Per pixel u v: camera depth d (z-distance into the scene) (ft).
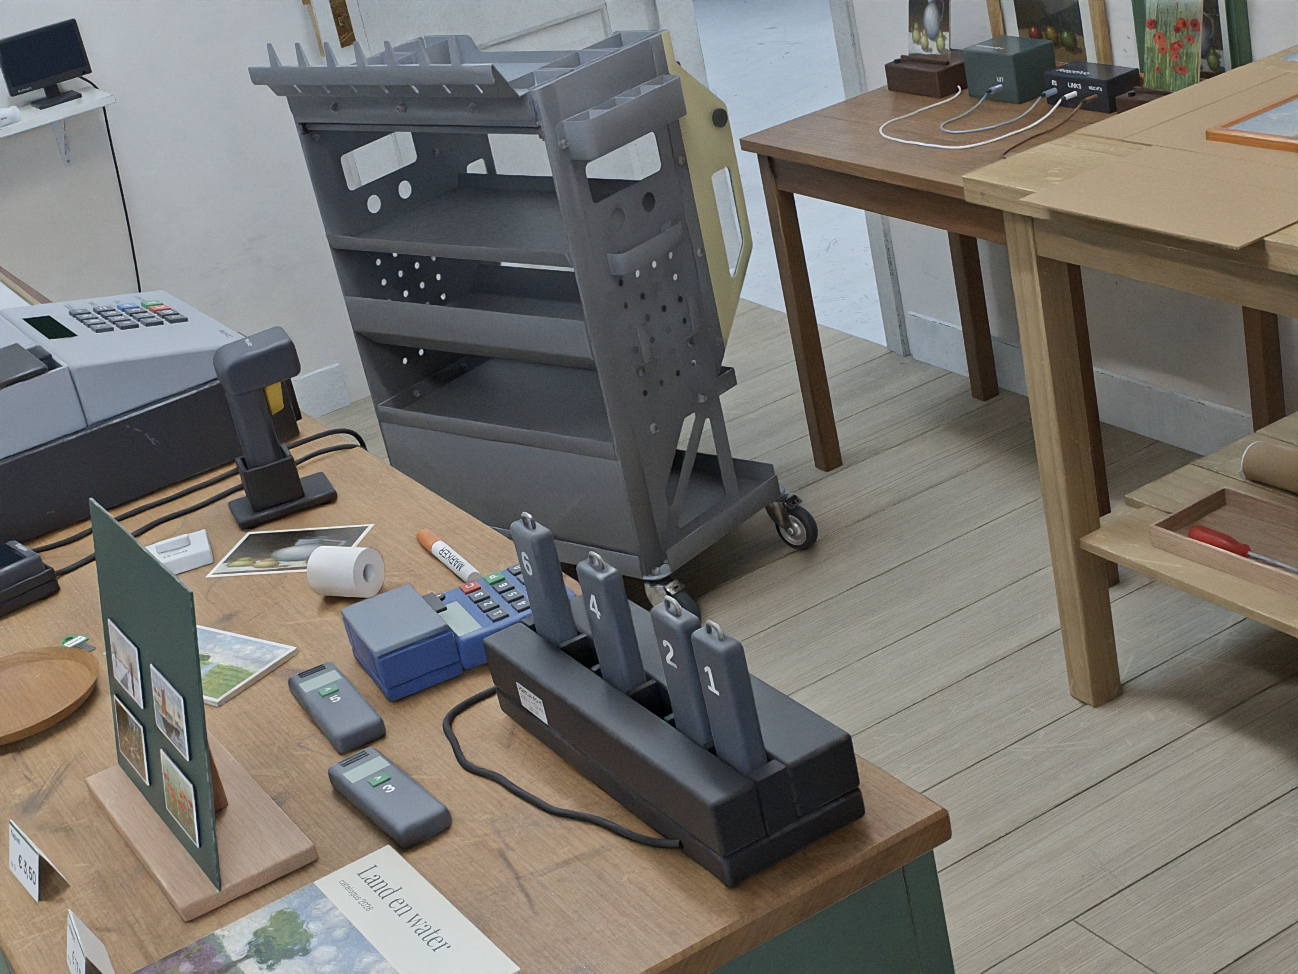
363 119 12.098
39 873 5.401
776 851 4.718
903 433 14.403
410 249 12.354
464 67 10.985
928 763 10.557
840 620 12.128
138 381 7.627
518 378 13.547
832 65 24.700
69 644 6.649
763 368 16.089
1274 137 9.107
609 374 11.786
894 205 12.172
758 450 14.652
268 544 7.079
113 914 5.146
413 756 5.557
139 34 15.651
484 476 12.879
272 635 6.422
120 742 5.647
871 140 12.587
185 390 7.740
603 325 11.697
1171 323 12.983
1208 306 12.626
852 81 14.912
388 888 4.856
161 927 5.048
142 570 5.165
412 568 6.663
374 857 4.991
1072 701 10.811
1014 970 8.945
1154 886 9.274
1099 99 12.076
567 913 4.754
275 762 5.683
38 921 5.188
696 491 13.223
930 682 11.280
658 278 12.004
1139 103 11.547
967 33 13.662
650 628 5.413
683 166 12.022
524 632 5.540
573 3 16.833
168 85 15.861
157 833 5.372
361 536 6.977
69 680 6.380
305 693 5.878
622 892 4.785
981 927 9.260
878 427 14.587
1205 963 8.733
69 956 4.960
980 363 14.497
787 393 15.517
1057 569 10.515
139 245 16.068
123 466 7.647
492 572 6.512
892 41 14.420
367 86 11.752
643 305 11.939
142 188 15.965
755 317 17.190
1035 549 12.436
